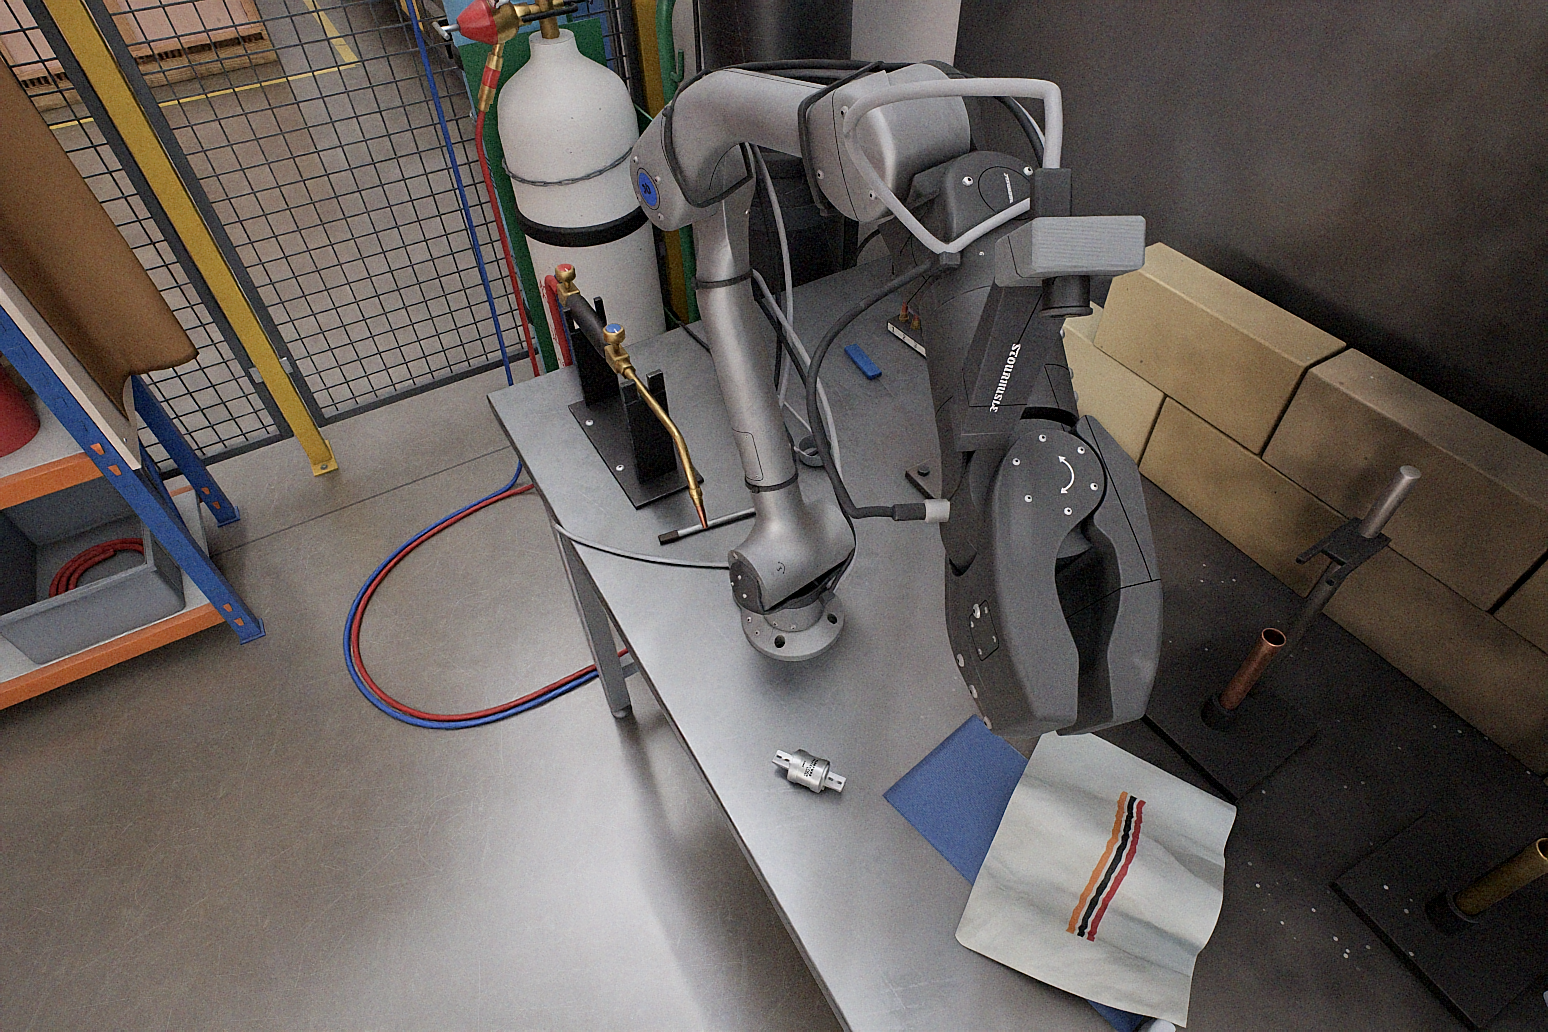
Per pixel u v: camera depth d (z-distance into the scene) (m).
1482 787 0.749
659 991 1.380
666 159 0.583
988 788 0.757
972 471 0.367
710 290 0.661
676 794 1.608
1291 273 0.901
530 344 1.811
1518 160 0.698
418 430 2.341
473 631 1.876
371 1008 1.374
